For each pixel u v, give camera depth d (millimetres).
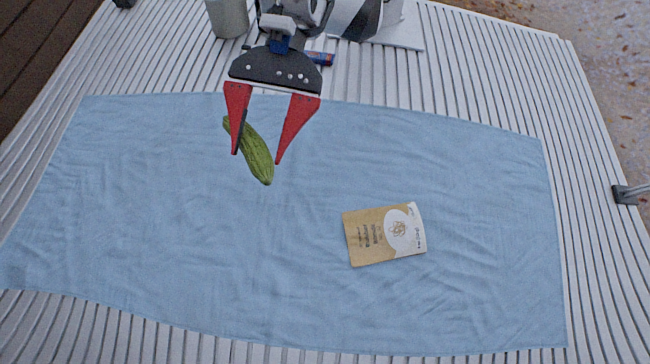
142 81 725
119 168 628
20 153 634
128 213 591
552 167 692
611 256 614
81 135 658
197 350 507
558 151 711
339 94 721
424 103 727
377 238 590
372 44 812
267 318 537
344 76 744
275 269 570
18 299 514
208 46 774
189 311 531
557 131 742
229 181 628
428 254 594
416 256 591
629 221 645
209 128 672
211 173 633
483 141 698
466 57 811
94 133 661
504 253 600
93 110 687
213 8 673
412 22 835
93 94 715
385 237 587
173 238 579
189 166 637
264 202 615
